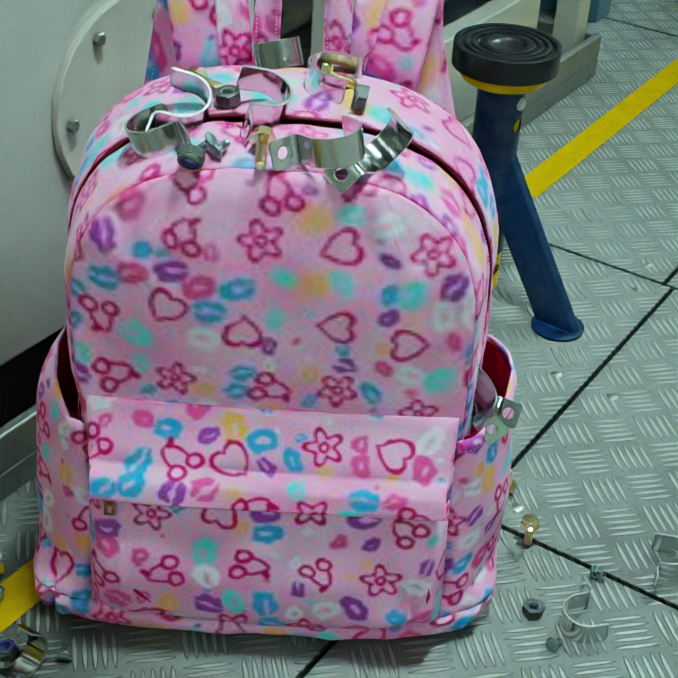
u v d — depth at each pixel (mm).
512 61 1292
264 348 896
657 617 1096
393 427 934
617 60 2131
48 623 1057
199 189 832
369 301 868
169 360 908
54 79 1065
